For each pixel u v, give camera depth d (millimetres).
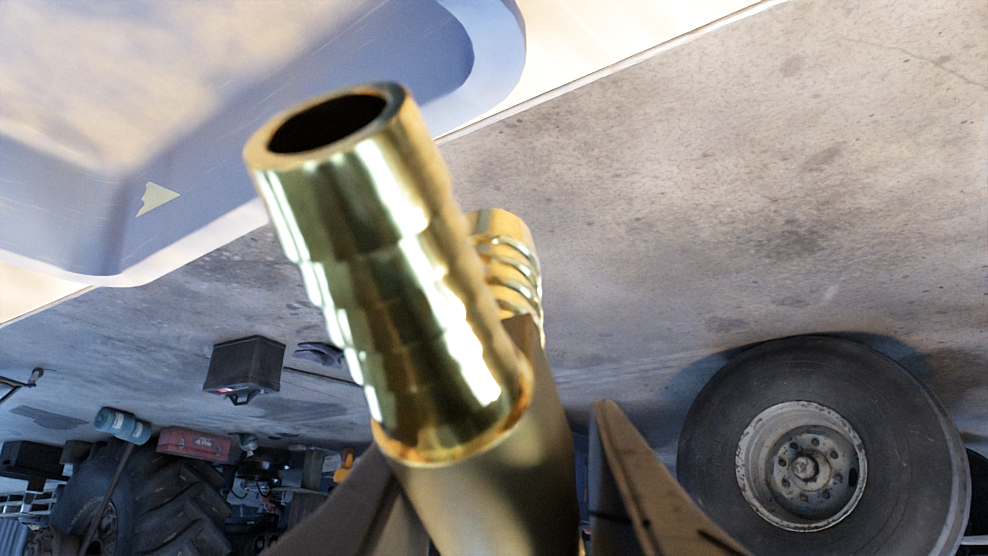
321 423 4871
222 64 218
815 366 2712
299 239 54
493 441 66
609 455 80
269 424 4999
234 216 215
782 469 2821
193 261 2559
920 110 1587
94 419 5200
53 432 5768
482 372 64
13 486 9519
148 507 4990
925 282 2364
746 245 2205
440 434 64
